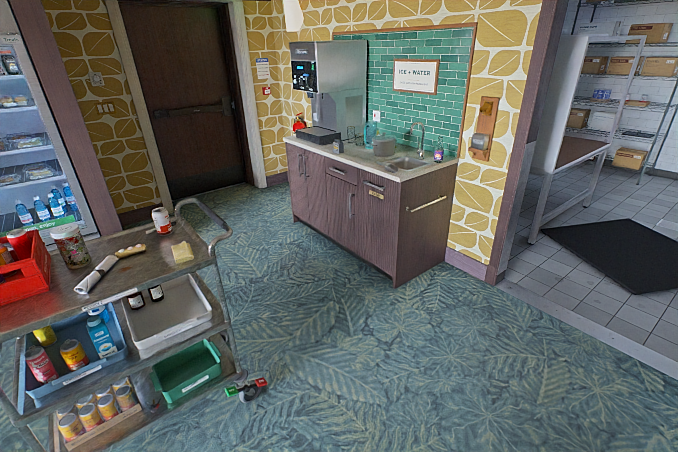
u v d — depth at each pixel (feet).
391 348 7.065
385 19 8.966
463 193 8.698
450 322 7.674
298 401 6.068
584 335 7.240
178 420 5.815
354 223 9.288
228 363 5.842
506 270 9.345
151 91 12.406
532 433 5.473
